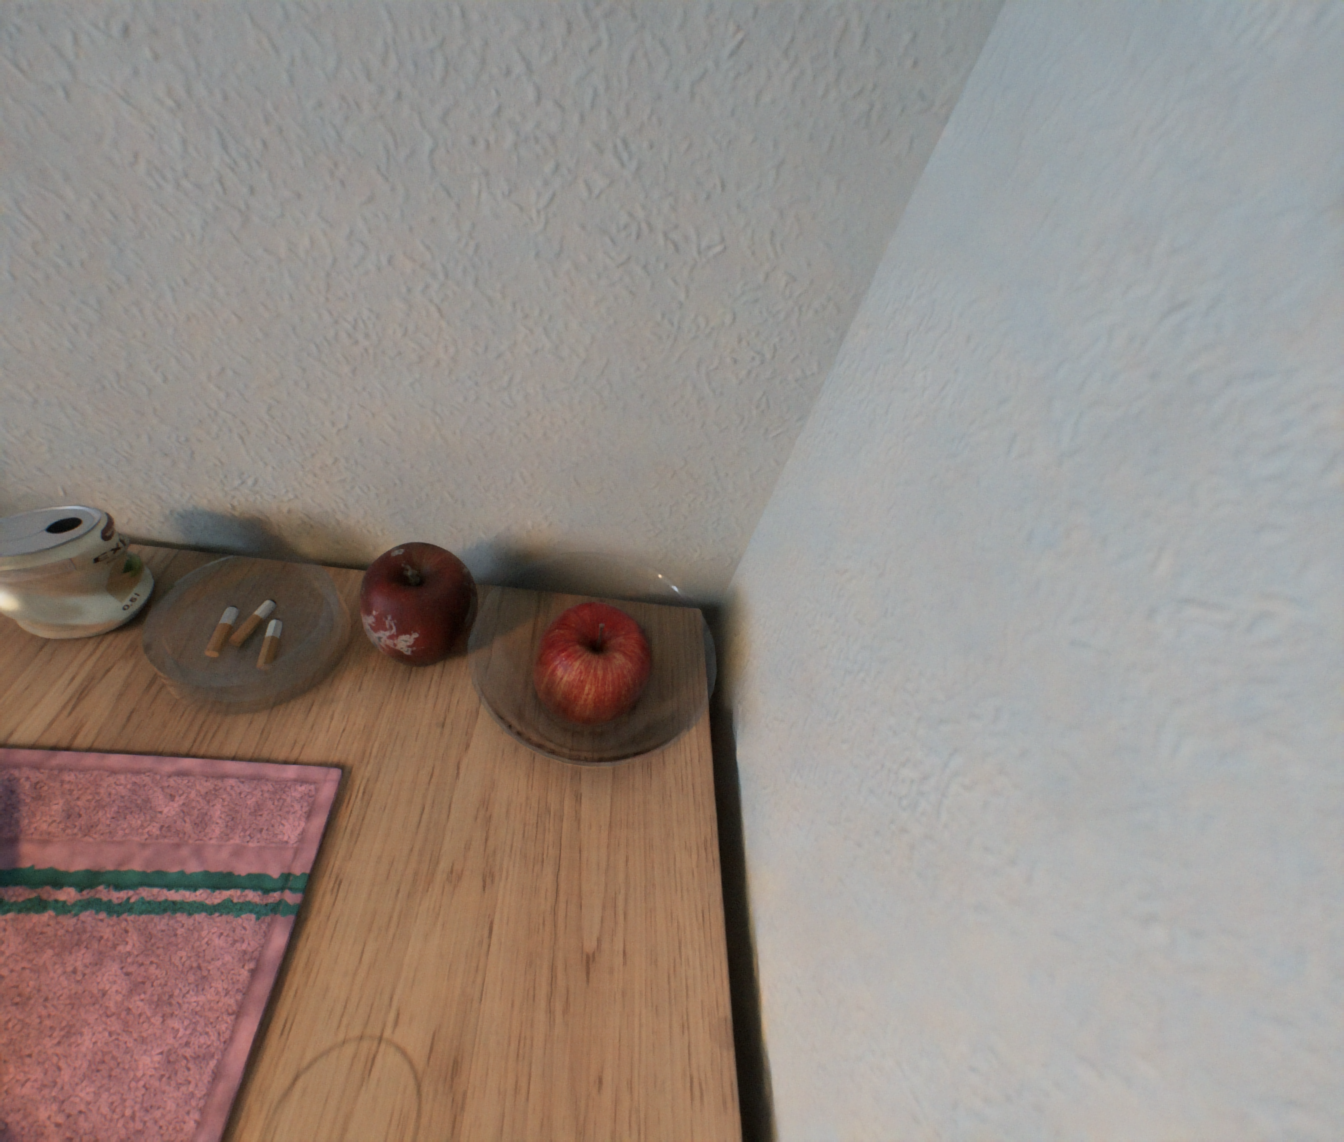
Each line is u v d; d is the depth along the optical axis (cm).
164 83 23.6
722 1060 29.1
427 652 37.2
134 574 37.1
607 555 45.1
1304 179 11.9
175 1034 25.9
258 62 23.1
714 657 49.6
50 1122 23.8
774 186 26.2
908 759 21.7
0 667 34.7
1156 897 12.8
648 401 34.7
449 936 30.2
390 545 44.2
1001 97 21.3
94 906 28.2
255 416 35.3
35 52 23.0
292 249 28.1
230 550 44.5
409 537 43.5
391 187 26.2
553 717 39.2
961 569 20.1
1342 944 10.0
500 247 28.1
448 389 34.0
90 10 22.1
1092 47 17.5
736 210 26.9
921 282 24.8
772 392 34.2
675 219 27.2
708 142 24.9
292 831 31.5
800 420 35.7
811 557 32.6
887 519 25.2
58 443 36.9
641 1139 26.8
